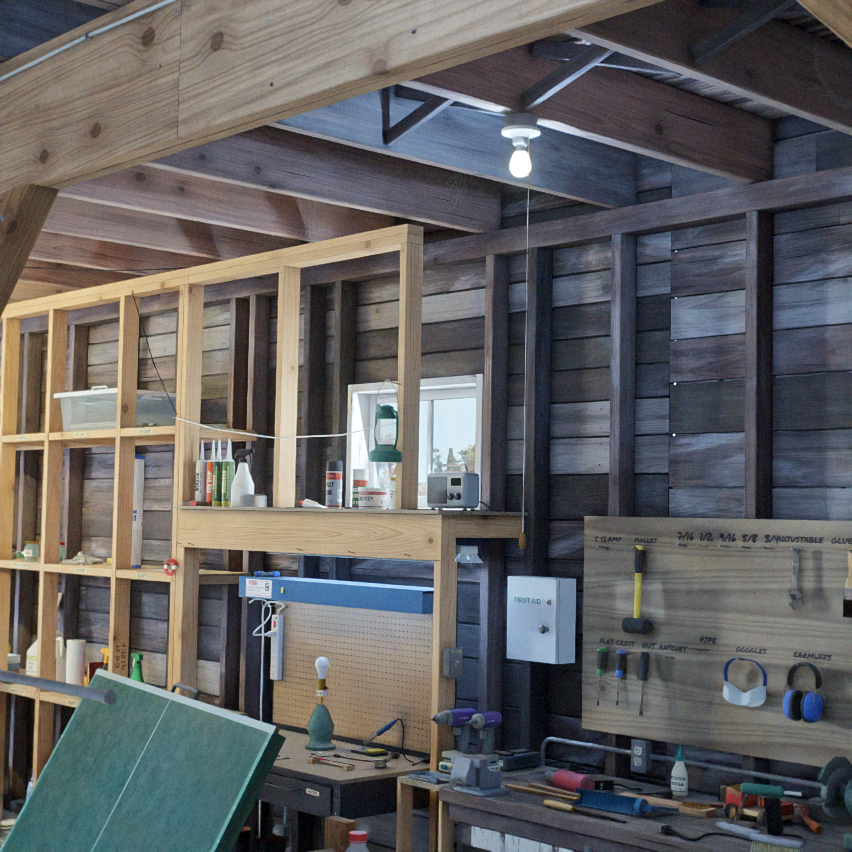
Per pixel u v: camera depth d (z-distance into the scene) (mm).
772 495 5030
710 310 5270
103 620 8305
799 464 4958
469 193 5970
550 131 5234
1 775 8108
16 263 3826
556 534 5764
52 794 4861
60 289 8452
